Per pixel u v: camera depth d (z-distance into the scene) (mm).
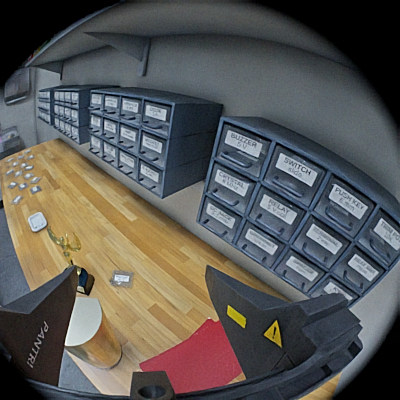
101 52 557
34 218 569
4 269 1193
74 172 832
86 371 288
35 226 545
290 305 63
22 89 1154
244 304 86
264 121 325
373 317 327
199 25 261
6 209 570
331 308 55
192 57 384
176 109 312
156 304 452
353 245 208
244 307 86
